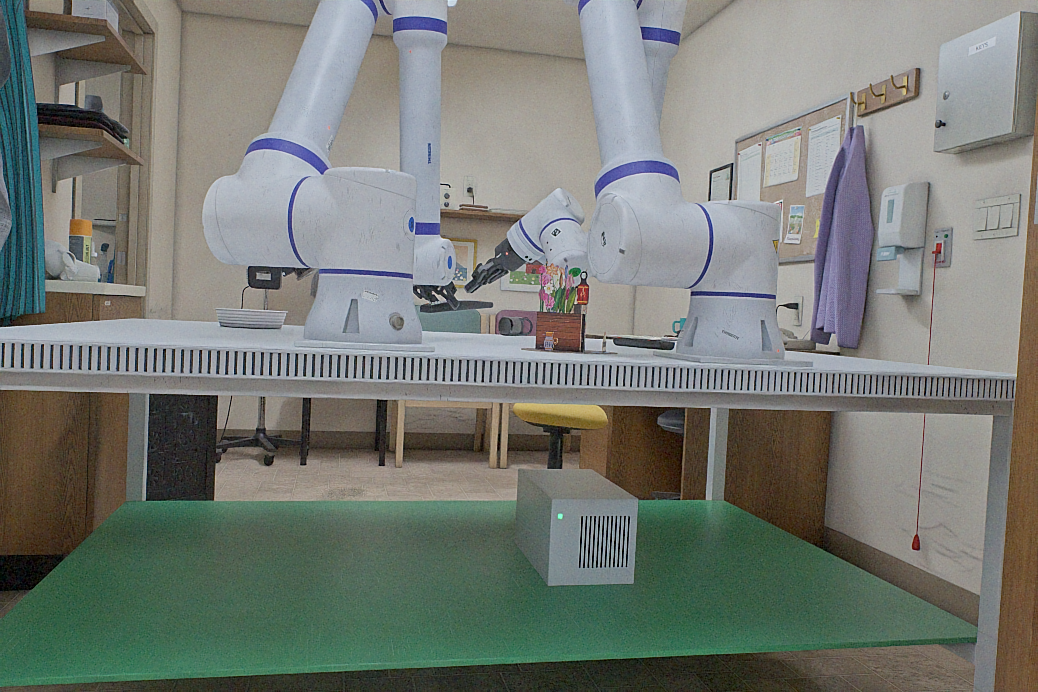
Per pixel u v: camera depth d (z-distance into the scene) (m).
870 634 1.638
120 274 3.899
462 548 2.092
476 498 3.715
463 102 4.904
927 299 2.616
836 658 2.109
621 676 1.939
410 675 1.888
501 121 4.958
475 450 4.943
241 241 1.409
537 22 4.444
